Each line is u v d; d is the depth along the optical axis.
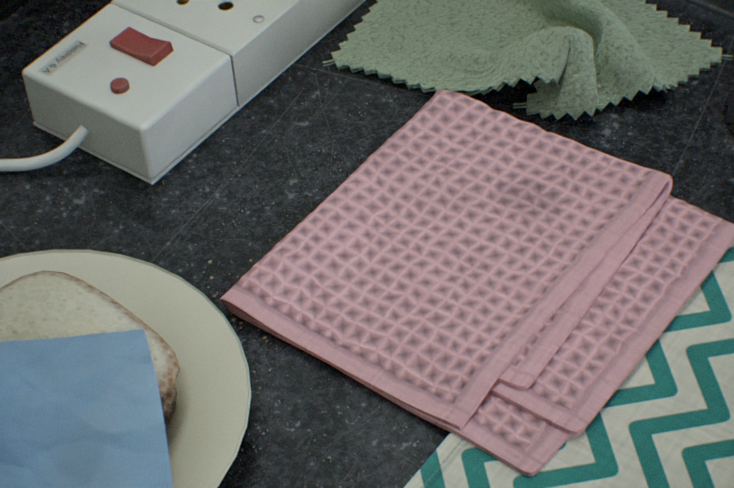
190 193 0.828
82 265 0.770
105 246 0.805
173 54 0.846
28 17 0.937
